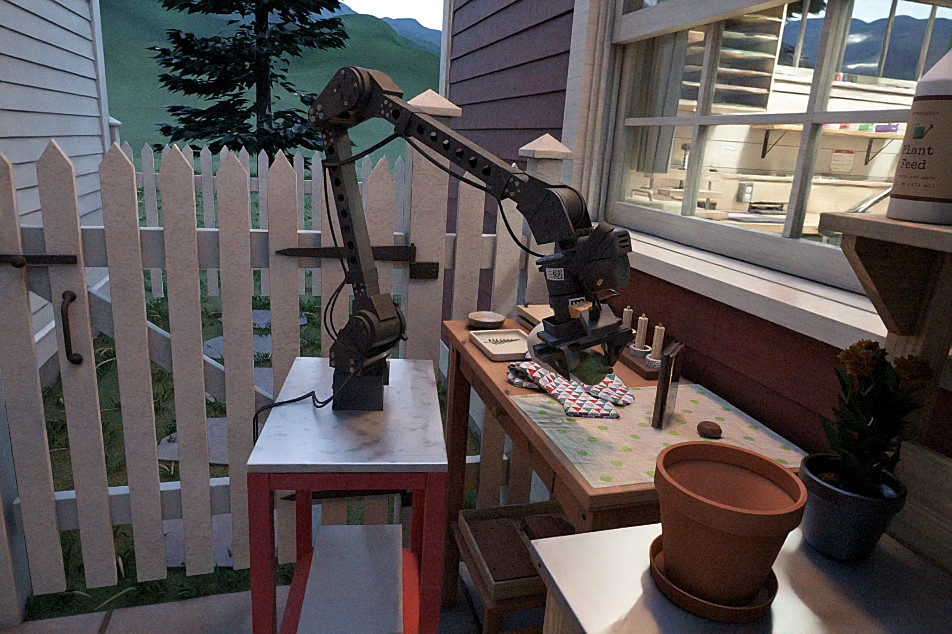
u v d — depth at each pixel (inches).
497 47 89.28
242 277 55.34
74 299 51.92
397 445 39.15
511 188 34.16
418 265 59.46
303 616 44.42
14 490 57.41
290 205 54.85
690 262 46.41
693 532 21.90
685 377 48.26
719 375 44.67
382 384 44.10
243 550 62.43
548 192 32.22
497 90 89.03
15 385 52.49
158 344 55.57
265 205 162.50
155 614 60.37
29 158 102.77
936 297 26.15
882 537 28.04
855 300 35.52
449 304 116.74
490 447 67.37
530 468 69.59
